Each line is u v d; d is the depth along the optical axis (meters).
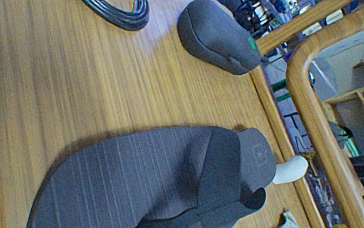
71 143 0.119
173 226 0.109
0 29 0.113
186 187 0.153
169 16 0.260
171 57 0.229
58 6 0.146
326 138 0.320
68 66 0.135
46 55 0.127
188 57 0.257
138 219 0.117
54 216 0.089
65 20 0.146
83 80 0.139
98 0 0.165
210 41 0.237
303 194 0.360
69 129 0.121
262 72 0.414
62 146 0.115
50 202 0.090
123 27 0.181
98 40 0.161
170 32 0.247
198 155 0.176
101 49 0.160
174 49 0.240
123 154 0.125
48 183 0.092
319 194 0.750
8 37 0.115
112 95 0.152
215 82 0.288
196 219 0.112
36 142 0.106
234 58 0.285
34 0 0.134
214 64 0.294
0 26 0.114
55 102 0.120
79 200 0.099
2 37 0.112
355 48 0.305
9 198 0.091
